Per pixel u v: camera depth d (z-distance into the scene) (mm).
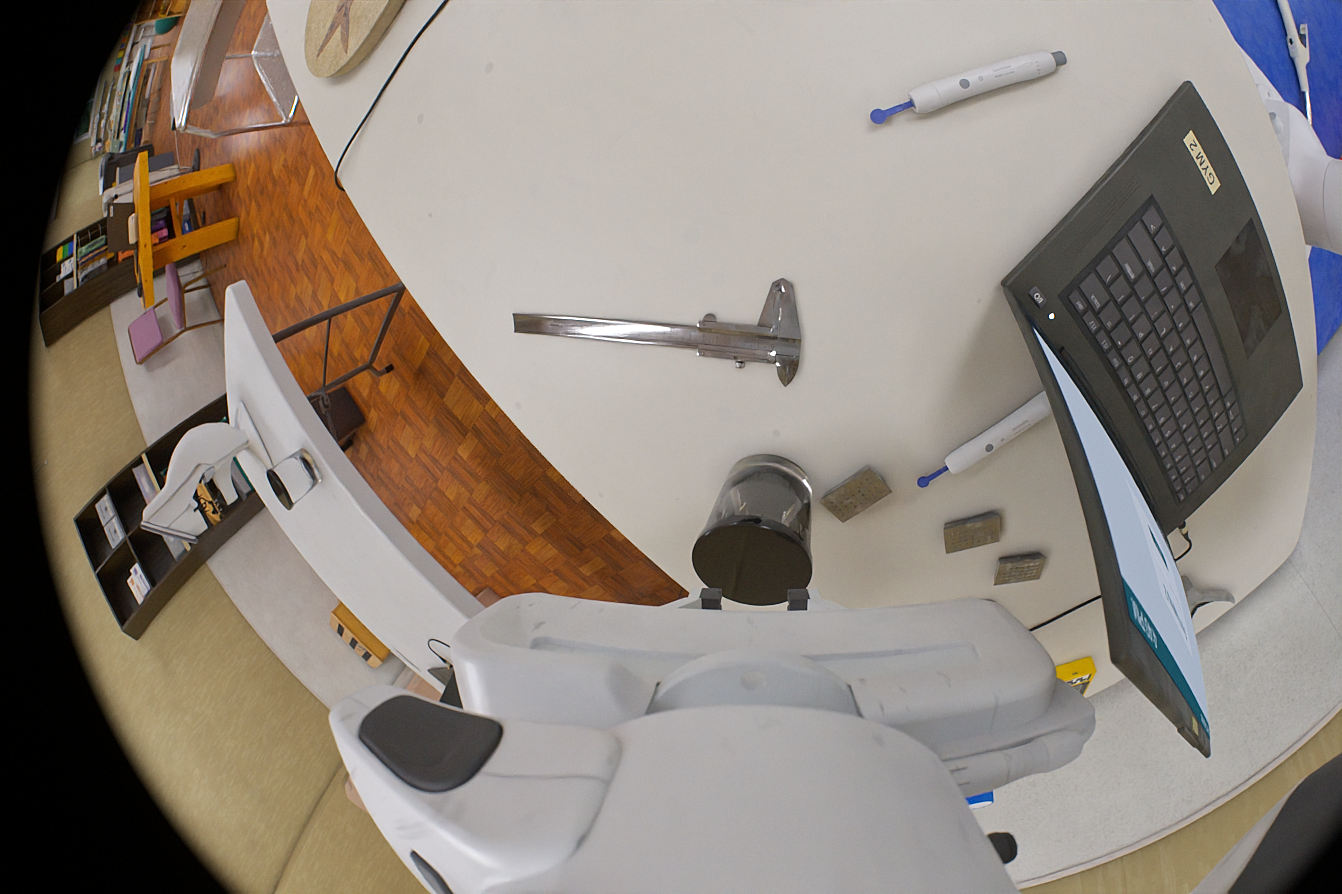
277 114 903
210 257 1328
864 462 344
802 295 296
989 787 70
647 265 302
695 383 336
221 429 457
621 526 414
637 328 321
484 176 286
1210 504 309
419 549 592
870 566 390
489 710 87
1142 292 235
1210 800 181
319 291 1246
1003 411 308
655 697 97
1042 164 231
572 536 1502
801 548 271
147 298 598
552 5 223
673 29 228
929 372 305
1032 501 338
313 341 1369
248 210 1131
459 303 337
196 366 1270
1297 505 284
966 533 346
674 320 317
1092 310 250
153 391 870
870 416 326
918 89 216
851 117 242
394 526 573
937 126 235
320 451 506
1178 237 213
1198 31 143
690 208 282
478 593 1864
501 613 126
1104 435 216
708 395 339
